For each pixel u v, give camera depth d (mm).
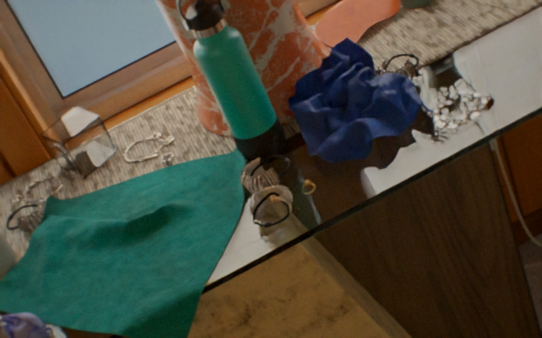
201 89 1533
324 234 1567
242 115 1395
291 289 1351
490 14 1546
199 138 1564
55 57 1780
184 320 1275
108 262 1389
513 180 2123
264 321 1362
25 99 1654
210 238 1351
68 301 1353
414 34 1579
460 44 1509
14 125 1651
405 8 1655
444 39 1536
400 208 1594
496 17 1533
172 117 1645
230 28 1359
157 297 1290
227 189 1428
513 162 2094
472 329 1798
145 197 1483
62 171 1634
